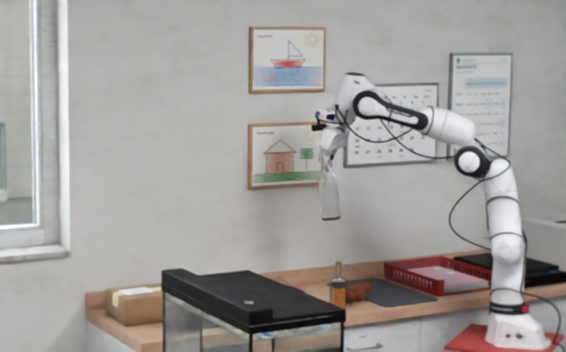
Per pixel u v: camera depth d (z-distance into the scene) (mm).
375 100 3995
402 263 4747
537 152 5118
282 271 4534
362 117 4021
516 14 4969
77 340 4158
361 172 4673
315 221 4593
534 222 4944
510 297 4043
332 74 4552
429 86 4771
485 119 4935
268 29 4374
